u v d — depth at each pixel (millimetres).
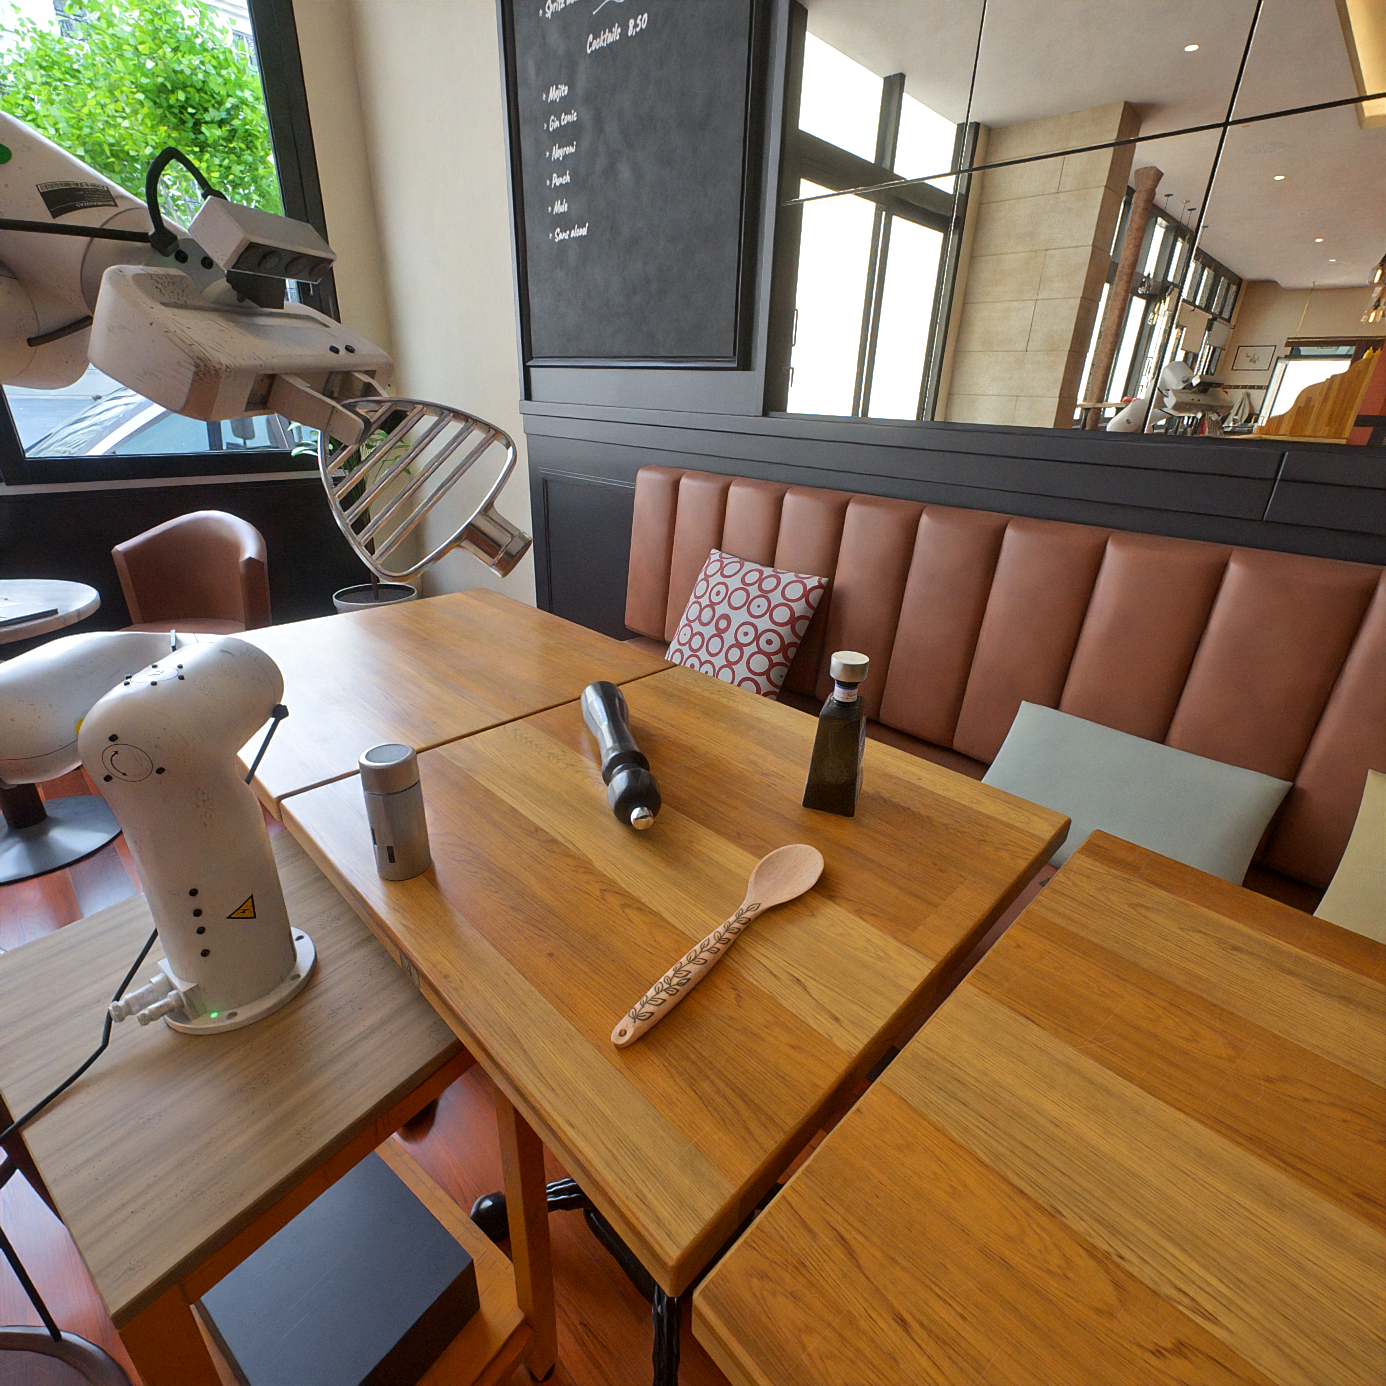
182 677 550
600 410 2178
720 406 1880
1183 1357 358
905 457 1544
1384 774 1025
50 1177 505
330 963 693
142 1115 548
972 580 1398
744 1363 352
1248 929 650
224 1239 482
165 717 521
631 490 2201
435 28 2294
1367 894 964
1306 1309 379
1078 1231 410
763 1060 506
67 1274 1026
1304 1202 430
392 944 616
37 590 1864
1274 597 1081
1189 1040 535
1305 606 1058
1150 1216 419
